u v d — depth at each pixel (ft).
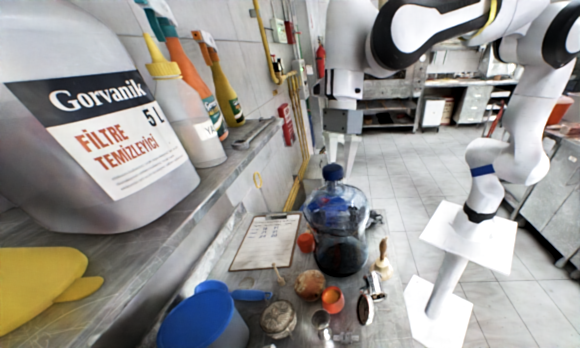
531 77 1.794
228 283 2.303
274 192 4.626
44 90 0.613
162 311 1.838
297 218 3.120
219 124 1.726
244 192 3.368
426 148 12.202
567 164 5.089
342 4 1.239
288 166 5.670
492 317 4.622
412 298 4.980
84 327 0.589
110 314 0.646
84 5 1.406
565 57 1.482
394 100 15.010
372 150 12.210
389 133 14.474
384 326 1.901
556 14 1.406
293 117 6.298
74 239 0.873
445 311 4.715
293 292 2.194
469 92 13.202
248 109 3.584
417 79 12.027
